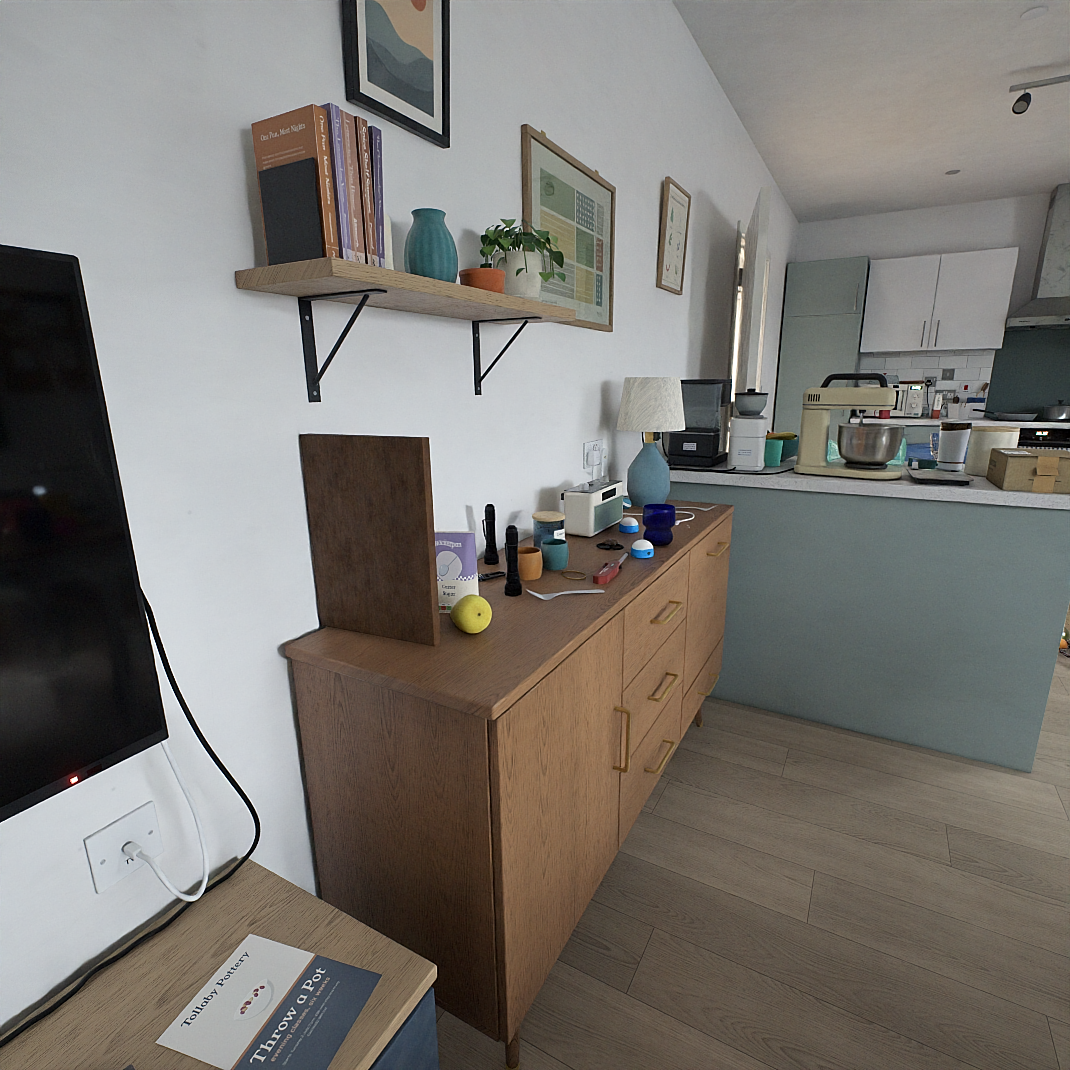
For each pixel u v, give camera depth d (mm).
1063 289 4452
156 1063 677
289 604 1019
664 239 2334
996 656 1907
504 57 1366
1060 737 2126
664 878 1542
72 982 787
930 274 4745
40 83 654
